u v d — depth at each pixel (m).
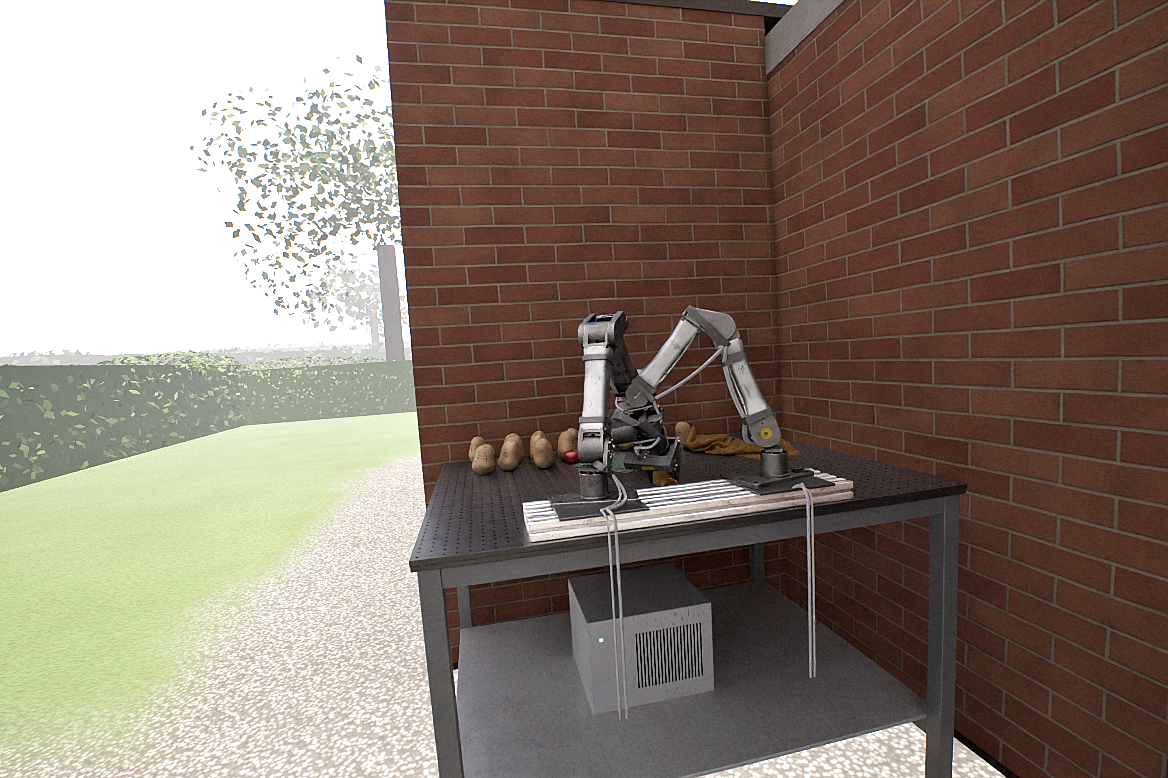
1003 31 1.207
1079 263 1.102
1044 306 1.184
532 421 2.057
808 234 2.009
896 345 1.632
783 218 2.158
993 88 1.249
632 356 2.127
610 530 1.053
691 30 2.089
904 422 1.625
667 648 1.436
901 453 1.646
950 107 1.369
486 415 2.017
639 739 1.303
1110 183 1.029
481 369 2.001
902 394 1.624
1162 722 0.999
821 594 2.106
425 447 1.976
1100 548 1.103
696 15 2.089
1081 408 1.123
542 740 1.322
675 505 1.078
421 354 1.950
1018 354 1.254
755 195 2.197
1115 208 1.025
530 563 1.023
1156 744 1.010
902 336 1.605
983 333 1.341
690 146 2.121
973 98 1.303
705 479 1.434
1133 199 0.993
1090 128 1.054
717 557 2.271
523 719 1.406
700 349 2.189
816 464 1.519
